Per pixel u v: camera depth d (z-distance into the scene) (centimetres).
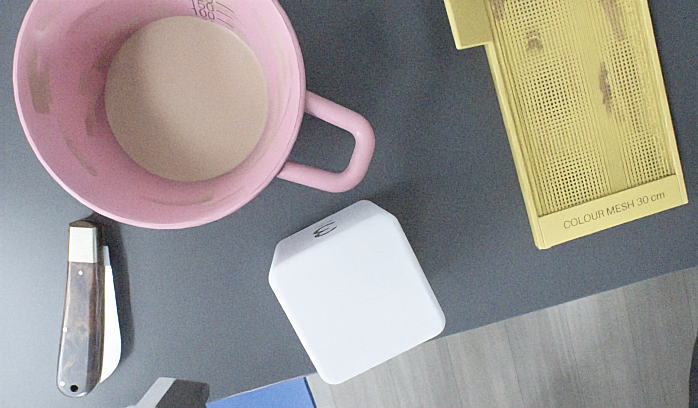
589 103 25.2
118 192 21.2
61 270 26.2
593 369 128.3
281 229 26.5
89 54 22.0
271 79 23.0
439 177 26.5
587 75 25.0
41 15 18.9
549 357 127.3
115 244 26.2
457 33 22.7
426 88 25.8
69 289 25.0
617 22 24.7
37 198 25.7
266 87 24.0
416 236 26.9
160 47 23.6
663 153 25.7
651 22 25.9
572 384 128.6
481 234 27.0
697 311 127.5
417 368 126.0
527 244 27.2
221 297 26.8
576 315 126.1
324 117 20.3
